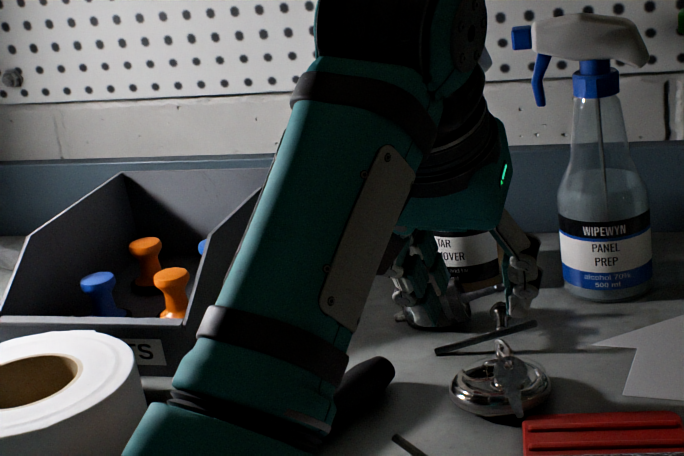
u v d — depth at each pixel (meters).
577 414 0.749
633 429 0.725
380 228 0.496
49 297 0.989
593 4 0.971
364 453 0.751
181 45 1.103
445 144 0.558
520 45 0.863
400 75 0.494
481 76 0.553
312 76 0.499
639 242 0.895
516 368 0.757
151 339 0.880
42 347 0.854
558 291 0.945
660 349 0.830
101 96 1.155
